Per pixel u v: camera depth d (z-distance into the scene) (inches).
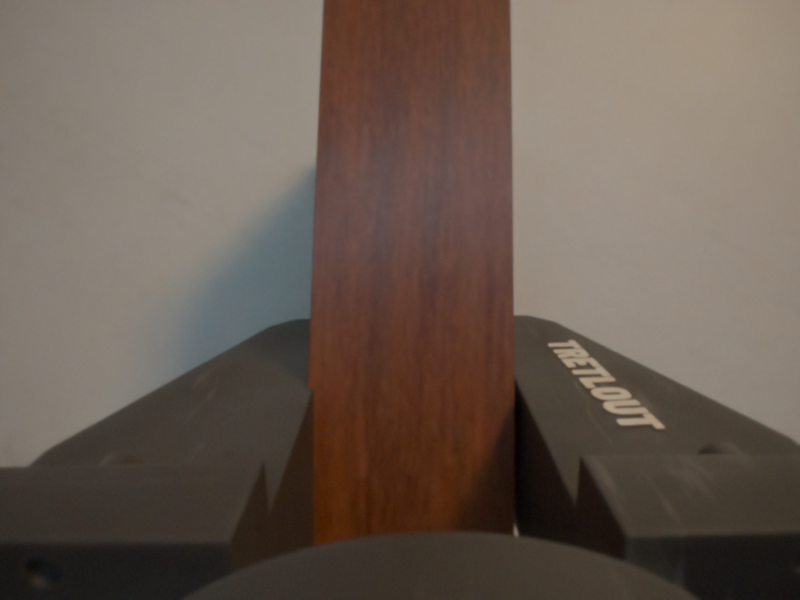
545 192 6.58
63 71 7.05
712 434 3.00
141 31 7.07
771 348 6.24
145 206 6.78
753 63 6.65
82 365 6.58
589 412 3.26
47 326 6.66
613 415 3.22
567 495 2.53
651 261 6.42
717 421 3.14
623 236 6.47
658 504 2.01
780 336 6.25
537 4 6.86
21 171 6.92
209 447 2.95
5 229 6.83
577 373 3.78
